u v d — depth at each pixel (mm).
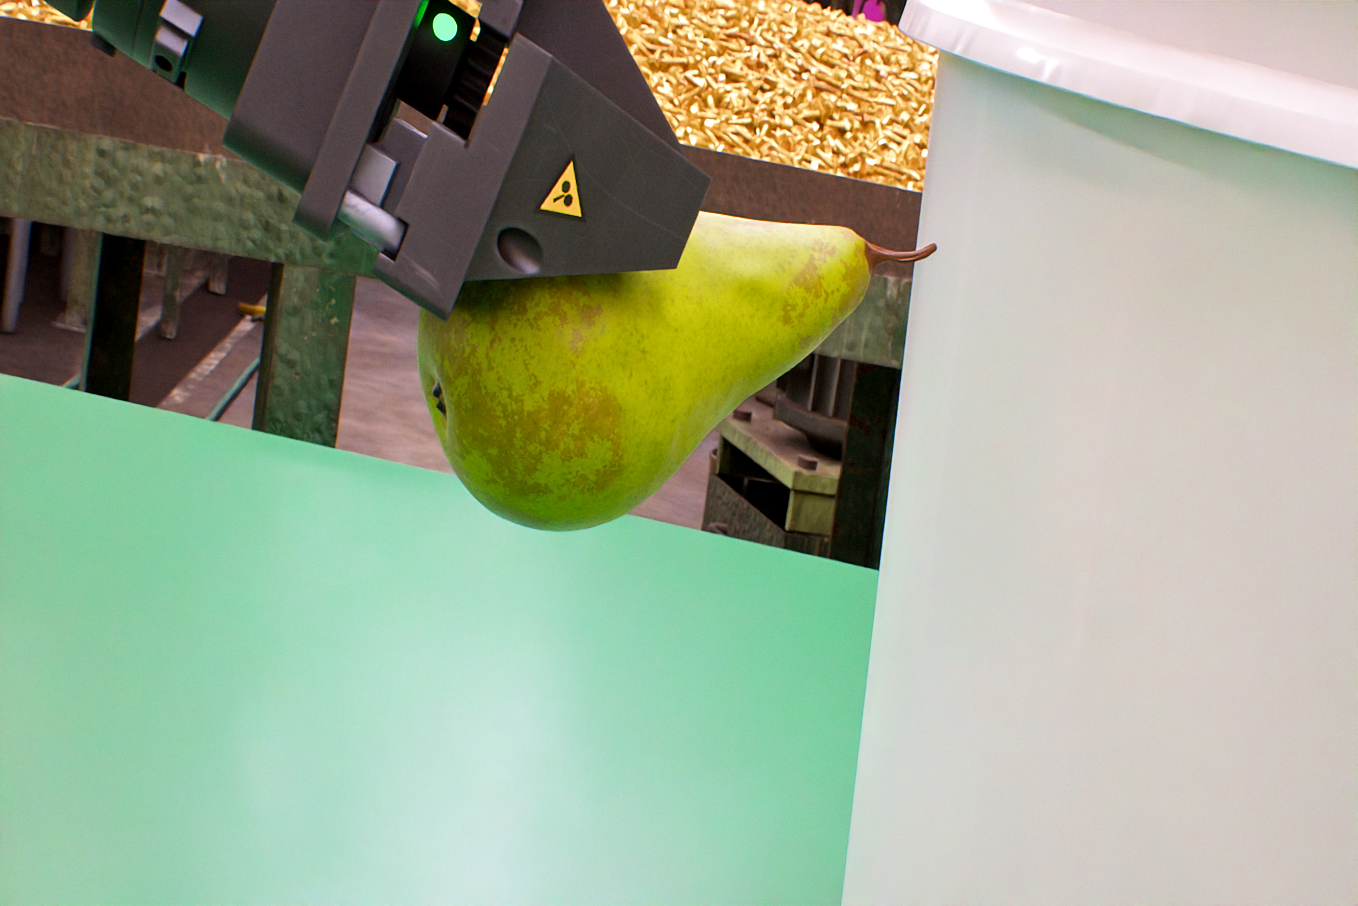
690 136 2277
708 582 1592
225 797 1123
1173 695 700
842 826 1247
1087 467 712
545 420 619
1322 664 683
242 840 1084
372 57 589
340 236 2101
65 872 1020
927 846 759
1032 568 726
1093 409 711
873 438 3416
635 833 1183
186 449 1626
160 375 6348
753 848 1196
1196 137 689
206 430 1678
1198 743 697
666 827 1198
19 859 1022
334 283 2106
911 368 791
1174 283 694
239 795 1128
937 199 777
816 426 3789
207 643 1301
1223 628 692
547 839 1155
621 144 606
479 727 1270
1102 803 712
